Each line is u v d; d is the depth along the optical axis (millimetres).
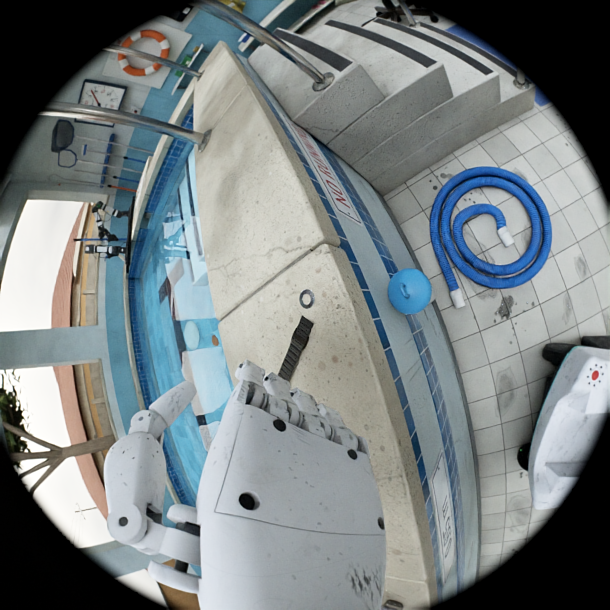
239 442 64
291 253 291
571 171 350
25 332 1223
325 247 256
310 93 453
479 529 525
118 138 1850
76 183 2019
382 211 809
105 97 1191
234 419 75
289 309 296
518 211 585
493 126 545
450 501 320
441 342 681
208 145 493
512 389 633
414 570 151
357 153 694
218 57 573
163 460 70
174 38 963
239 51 1430
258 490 50
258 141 338
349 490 67
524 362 605
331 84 407
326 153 596
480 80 342
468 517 423
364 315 251
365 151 690
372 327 254
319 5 895
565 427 298
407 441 220
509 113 448
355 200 547
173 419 93
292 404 111
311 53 430
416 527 171
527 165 504
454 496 350
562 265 474
